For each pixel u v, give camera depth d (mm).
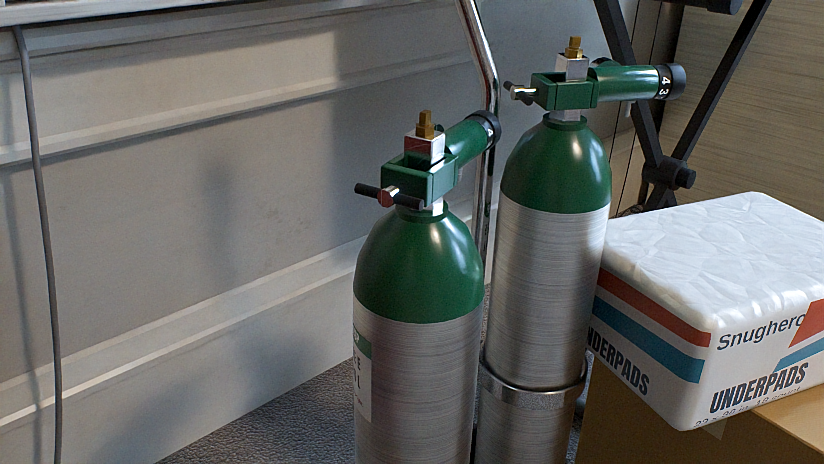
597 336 782
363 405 608
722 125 1771
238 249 1103
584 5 1531
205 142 995
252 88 998
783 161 1691
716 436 782
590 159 653
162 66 893
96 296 960
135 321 1018
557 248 675
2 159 793
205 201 1029
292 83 1043
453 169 542
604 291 757
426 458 608
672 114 1858
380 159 1255
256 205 1097
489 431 815
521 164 670
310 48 1043
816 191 1657
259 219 1111
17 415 917
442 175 527
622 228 792
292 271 1187
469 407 616
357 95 1163
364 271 556
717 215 829
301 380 1286
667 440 843
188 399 1114
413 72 1206
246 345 1160
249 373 1188
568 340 731
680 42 1783
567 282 694
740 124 1738
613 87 651
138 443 1075
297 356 1256
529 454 799
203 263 1065
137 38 819
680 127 1853
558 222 662
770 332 671
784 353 699
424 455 606
